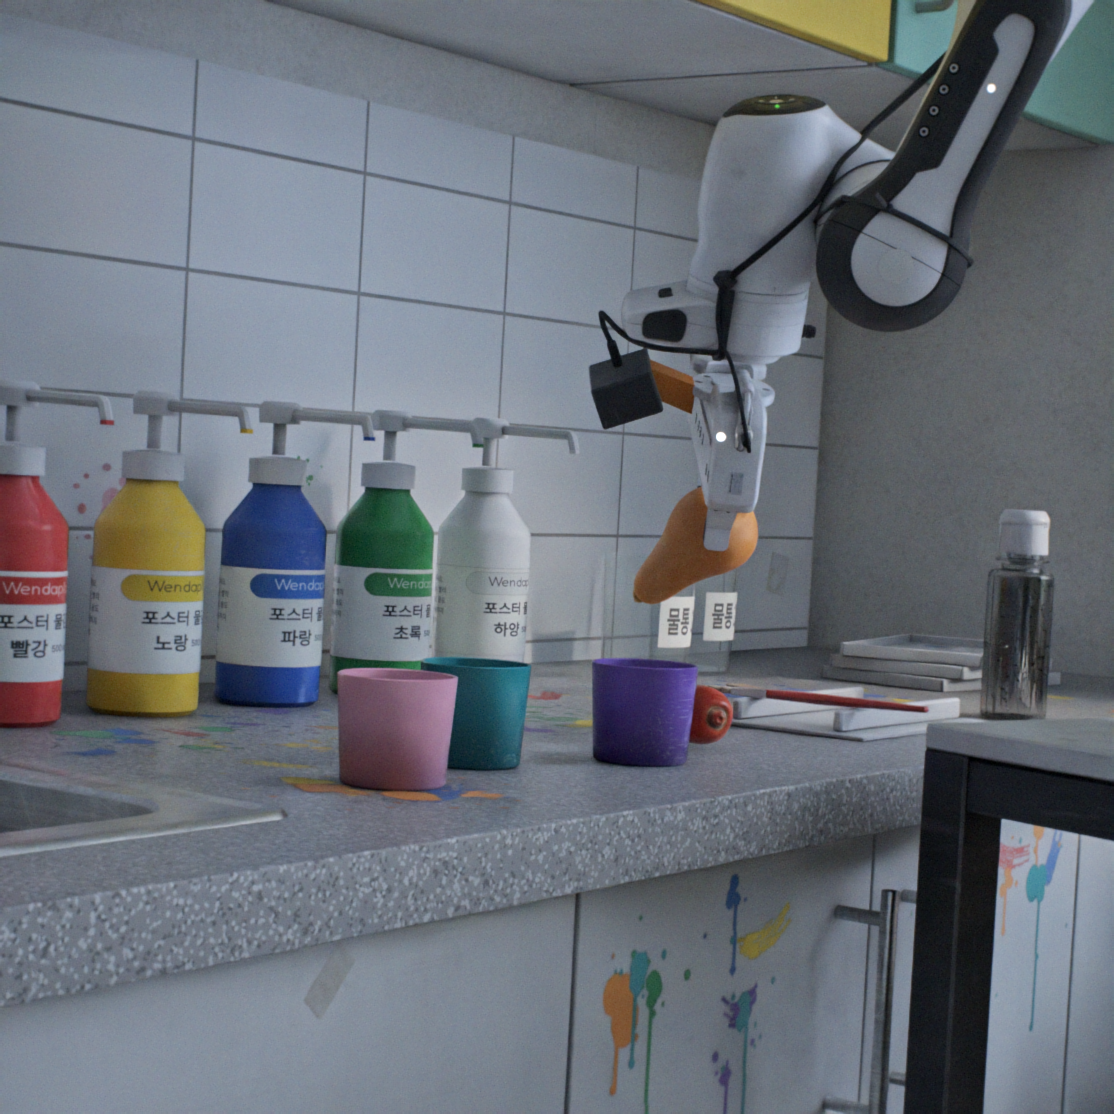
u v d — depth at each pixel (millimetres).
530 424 2166
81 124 1702
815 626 2623
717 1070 1444
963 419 2517
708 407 1728
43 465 1513
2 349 1657
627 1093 1364
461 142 2057
